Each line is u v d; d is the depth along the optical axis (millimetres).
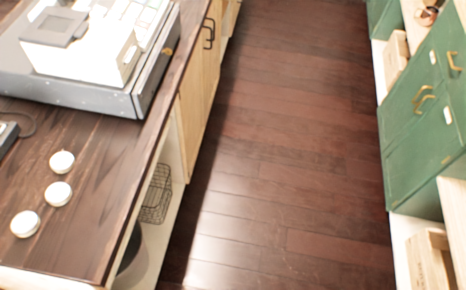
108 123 877
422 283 1380
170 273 1540
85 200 751
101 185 775
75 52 730
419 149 1481
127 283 1285
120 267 1434
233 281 1537
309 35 2615
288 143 2005
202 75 1523
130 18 896
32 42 727
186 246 1615
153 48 893
